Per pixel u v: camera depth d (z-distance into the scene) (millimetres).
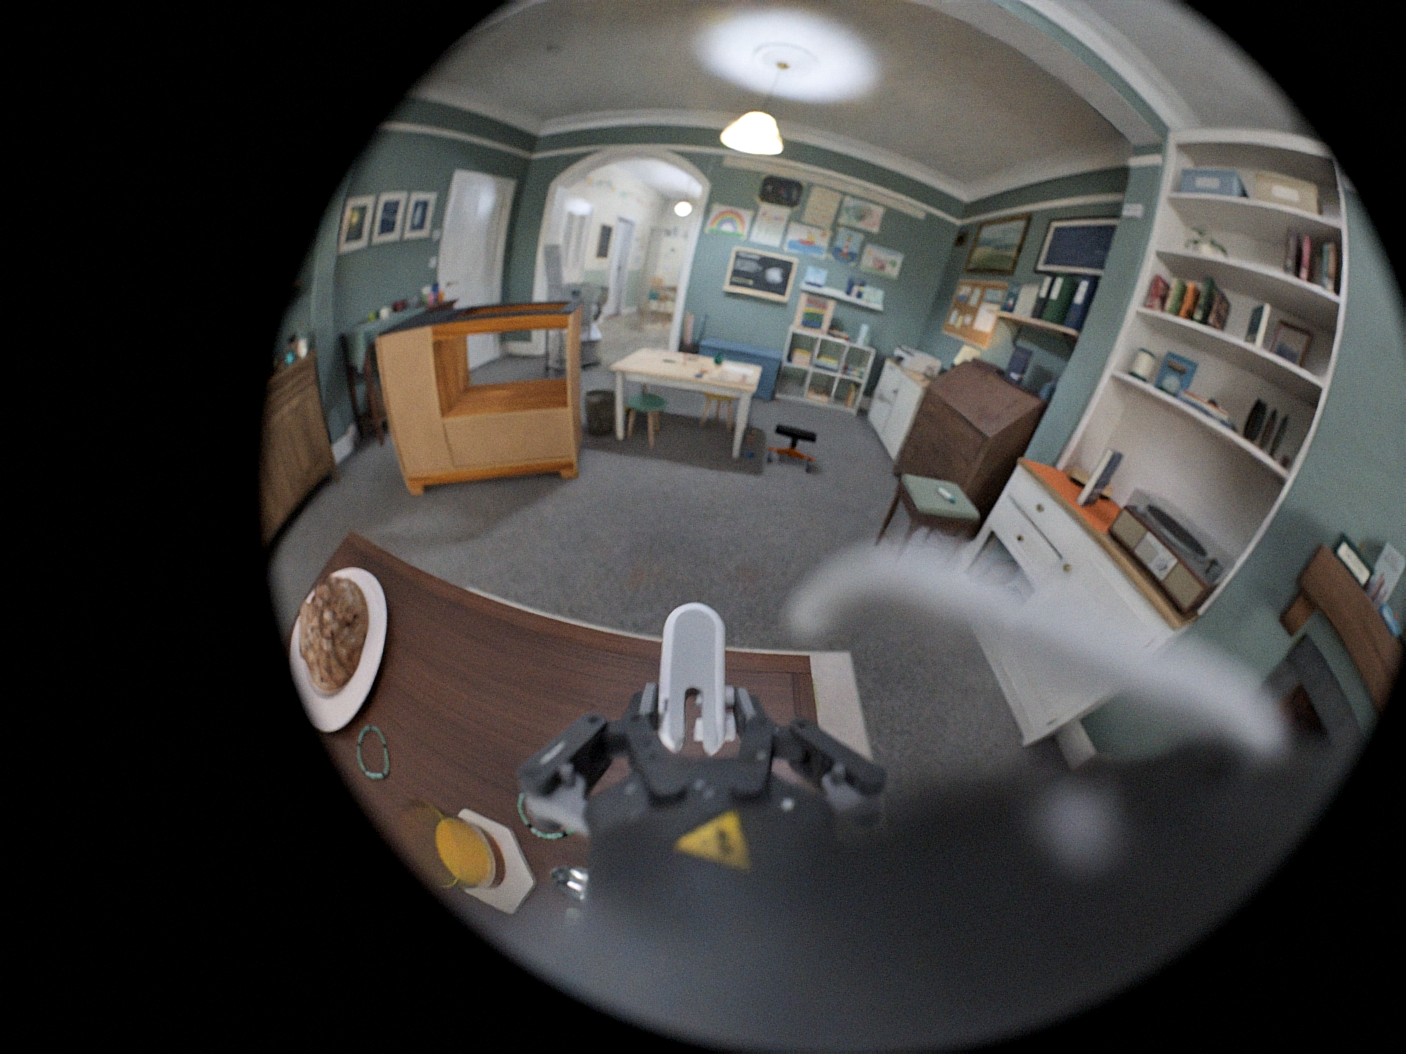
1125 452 1287
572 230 3092
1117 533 907
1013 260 2151
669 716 133
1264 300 514
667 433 2257
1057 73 553
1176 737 557
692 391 3065
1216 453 832
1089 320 1240
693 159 2230
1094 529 955
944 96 1274
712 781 84
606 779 193
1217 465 825
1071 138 1168
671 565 1331
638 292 6306
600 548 1252
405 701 100
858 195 2743
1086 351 1265
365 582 130
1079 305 1345
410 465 816
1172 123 474
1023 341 2074
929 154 2227
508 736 169
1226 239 611
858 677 1149
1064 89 757
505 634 256
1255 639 432
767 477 2156
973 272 2679
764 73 1277
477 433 1069
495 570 906
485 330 880
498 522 1087
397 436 707
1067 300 1505
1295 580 349
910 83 1222
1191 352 929
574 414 1476
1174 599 658
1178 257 778
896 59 991
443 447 948
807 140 2316
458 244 1287
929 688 1169
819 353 3608
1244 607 503
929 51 848
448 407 946
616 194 3709
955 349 2948
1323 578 216
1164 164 643
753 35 818
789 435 2293
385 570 179
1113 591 849
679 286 2941
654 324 5540
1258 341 523
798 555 1636
